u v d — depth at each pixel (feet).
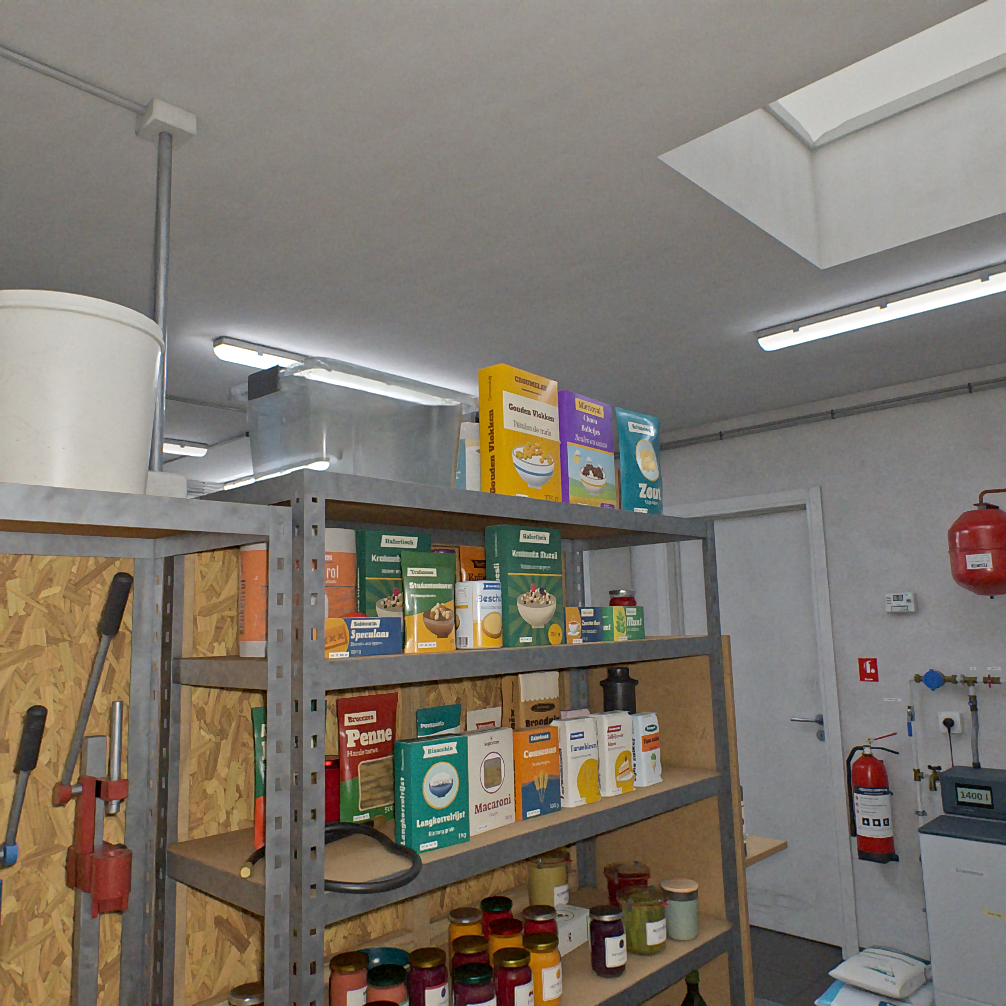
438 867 4.309
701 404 13.472
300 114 5.547
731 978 6.342
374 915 5.884
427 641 4.712
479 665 4.690
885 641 12.428
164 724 4.798
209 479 18.948
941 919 9.977
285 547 3.872
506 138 5.890
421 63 5.076
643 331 9.951
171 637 4.819
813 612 13.562
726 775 6.449
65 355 3.552
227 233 7.186
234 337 9.757
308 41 4.857
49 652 4.571
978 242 7.785
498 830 4.870
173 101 5.372
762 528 14.297
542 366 11.211
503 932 5.275
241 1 4.532
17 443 3.474
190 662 4.647
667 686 6.991
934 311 9.559
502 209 6.904
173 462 16.915
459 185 6.506
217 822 5.141
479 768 4.864
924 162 7.700
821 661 13.026
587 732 5.597
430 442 6.088
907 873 11.958
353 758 5.068
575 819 5.125
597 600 14.807
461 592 5.022
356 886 3.827
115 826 4.711
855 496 12.911
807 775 13.412
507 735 5.096
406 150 6.004
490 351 10.527
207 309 8.880
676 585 15.253
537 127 5.769
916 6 4.715
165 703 4.803
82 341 3.591
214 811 5.136
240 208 6.765
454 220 7.070
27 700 4.465
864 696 12.572
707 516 14.809
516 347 10.401
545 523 6.393
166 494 5.059
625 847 7.146
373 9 4.619
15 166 6.066
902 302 8.897
